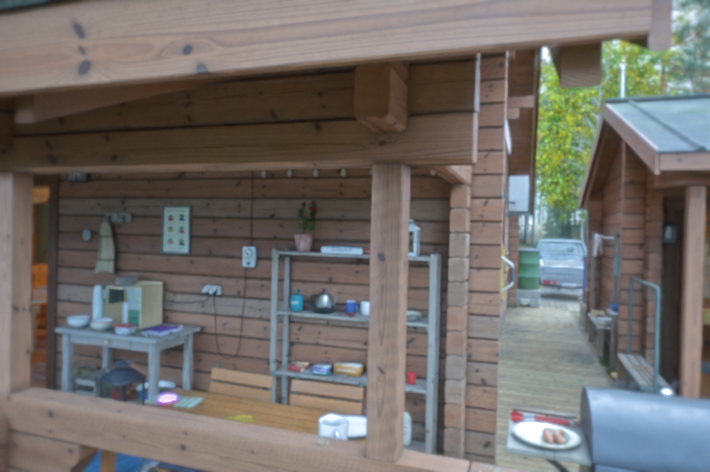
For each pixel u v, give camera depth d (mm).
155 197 4508
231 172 4235
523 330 8664
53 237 4868
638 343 5467
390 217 1686
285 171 4070
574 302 12336
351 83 1727
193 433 1946
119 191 4624
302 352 4028
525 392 5301
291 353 4060
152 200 4503
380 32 646
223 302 4266
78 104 1050
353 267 3883
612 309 5832
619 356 5278
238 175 4213
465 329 3543
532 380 5737
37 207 9913
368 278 3844
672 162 3656
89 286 4757
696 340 3976
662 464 1754
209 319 4313
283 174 4076
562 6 576
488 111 3548
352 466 1733
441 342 3664
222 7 723
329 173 3945
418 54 633
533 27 586
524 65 7401
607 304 7779
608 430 1834
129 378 2330
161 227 4448
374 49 649
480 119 3566
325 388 2684
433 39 624
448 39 618
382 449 1699
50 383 4890
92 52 802
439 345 3665
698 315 3971
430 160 1645
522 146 9367
